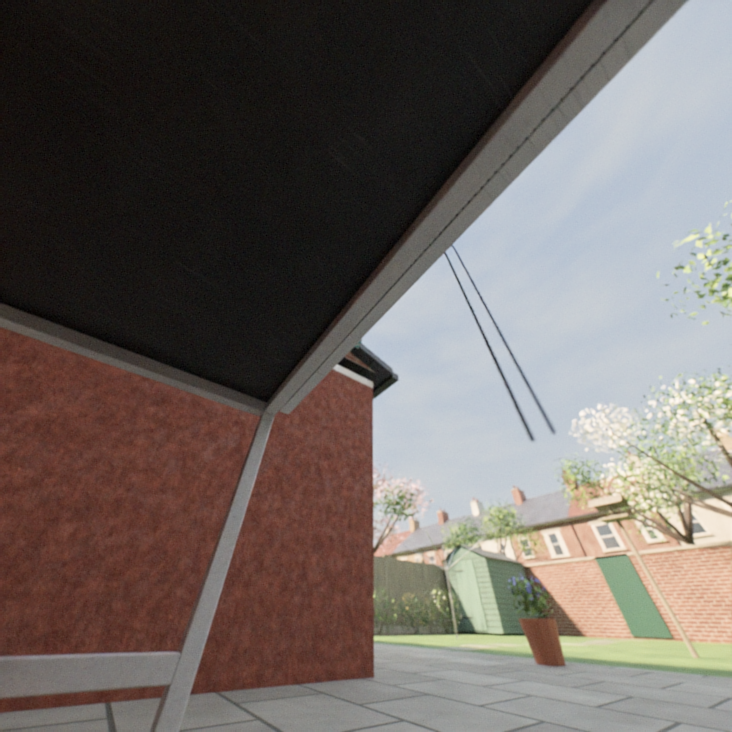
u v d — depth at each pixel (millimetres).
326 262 512
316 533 2004
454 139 379
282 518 1921
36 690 371
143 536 1453
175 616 1362
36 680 375
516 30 308
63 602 1190
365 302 533
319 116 363
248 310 594
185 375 740
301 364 681
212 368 734
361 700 1221
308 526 1998
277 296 567
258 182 419
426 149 387
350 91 346
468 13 300
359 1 295
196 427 1917
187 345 673
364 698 1253
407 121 366
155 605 1343
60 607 1178
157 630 1303
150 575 1389
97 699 1110
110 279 544
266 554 1743
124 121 370
